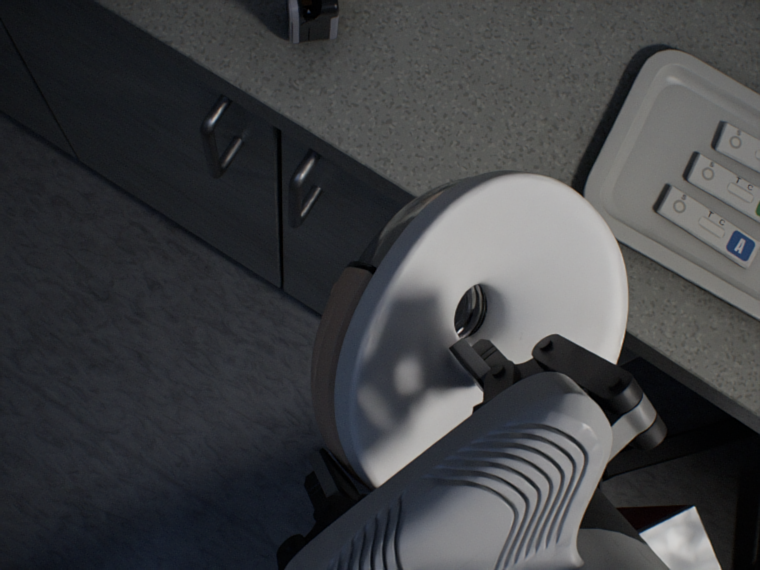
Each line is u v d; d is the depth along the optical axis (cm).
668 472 169.6
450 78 81.2
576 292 50.5
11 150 169.0
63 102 130.0
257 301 168.7
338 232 111.7
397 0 81.7
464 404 49.1
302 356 168.0
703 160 80.9
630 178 80.9
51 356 165.3
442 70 81.2
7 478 162.3
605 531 33.0
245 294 168.7
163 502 163.6
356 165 81.0
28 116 151.2
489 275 49.6
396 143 80.2
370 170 80.2
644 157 81.2
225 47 80.3
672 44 82.9
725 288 79.3
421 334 47.3
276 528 164.3
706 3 83.6
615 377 39.9
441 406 48.4
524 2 82.4
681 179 81.2
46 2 96.4
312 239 120.7
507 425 29.9
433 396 48.1
